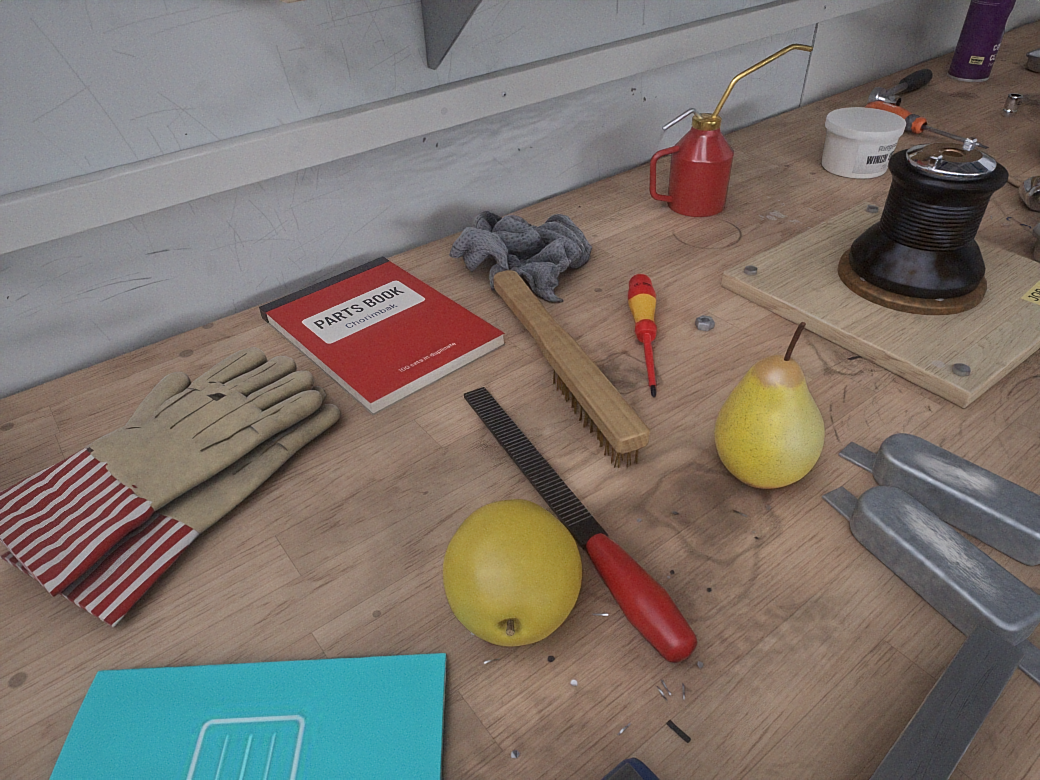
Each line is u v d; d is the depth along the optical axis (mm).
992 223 864
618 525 525
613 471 567
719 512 532
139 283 703
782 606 469
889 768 347
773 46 1106
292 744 402
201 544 524
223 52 650
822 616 462
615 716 416
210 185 676
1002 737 400
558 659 445
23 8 552
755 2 1035
